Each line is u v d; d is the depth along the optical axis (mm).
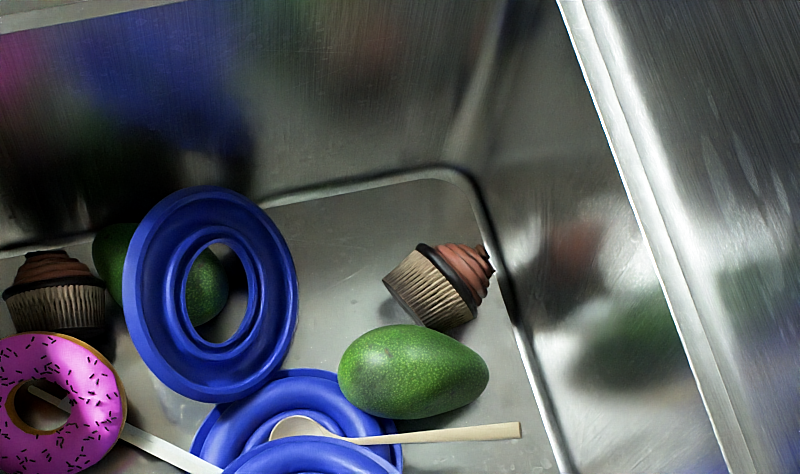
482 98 831
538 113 757
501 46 773
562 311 806
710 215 595
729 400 630
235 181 886
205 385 852
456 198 925
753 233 556
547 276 818
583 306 766
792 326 543
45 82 727
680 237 637
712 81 556
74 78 729
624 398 737
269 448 839
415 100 833
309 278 909
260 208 880
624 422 747
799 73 483
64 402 879
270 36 730
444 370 828
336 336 898
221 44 728
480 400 887
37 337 826
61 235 909
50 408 883
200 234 842
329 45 752
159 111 781
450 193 926
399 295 852
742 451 623
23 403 884
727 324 609
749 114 531
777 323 557
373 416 866
